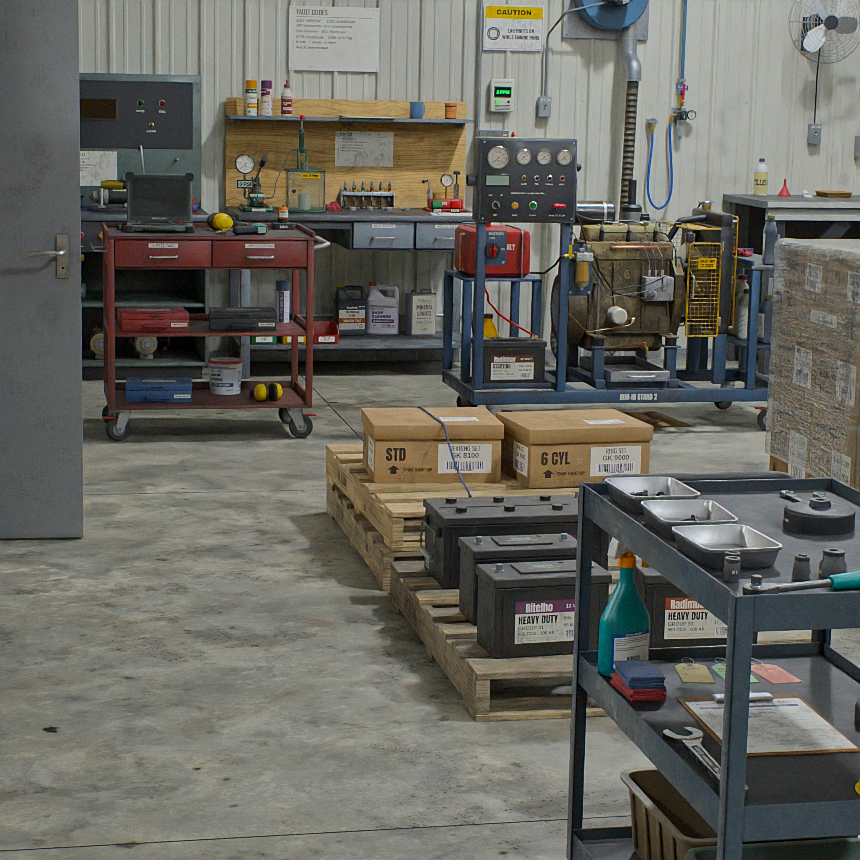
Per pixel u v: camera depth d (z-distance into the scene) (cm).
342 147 1148.4
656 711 354.1
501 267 950.5
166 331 898.5
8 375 693.1
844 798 312.5
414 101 1152.3
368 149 1151.6
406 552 643.4
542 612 525.8
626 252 956.0
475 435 686.2
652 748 336.9
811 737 340.4
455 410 714.8
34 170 682.6
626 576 372.7
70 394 697.8
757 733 341.9
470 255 947.7
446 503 611.0
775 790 315.4
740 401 953.9
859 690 369.1
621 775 382.5
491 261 917.9
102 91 1102.3
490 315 966.8
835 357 685.5
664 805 386.9
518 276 954.8
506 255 950.0
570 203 915.3
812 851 349.9
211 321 904.4
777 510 366.9
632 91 1156.2
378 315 1151.6
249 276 1085.5
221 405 902.4
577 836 389.5
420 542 614.1
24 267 687.6
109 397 890.4
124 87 1104.3
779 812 303.3
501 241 917.3
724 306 960.1
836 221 1148.7
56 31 675.9
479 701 513.2
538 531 598.7
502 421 705.7
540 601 525.1
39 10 673.8
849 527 349.2
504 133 1157.6
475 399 926.9
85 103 1101.1
